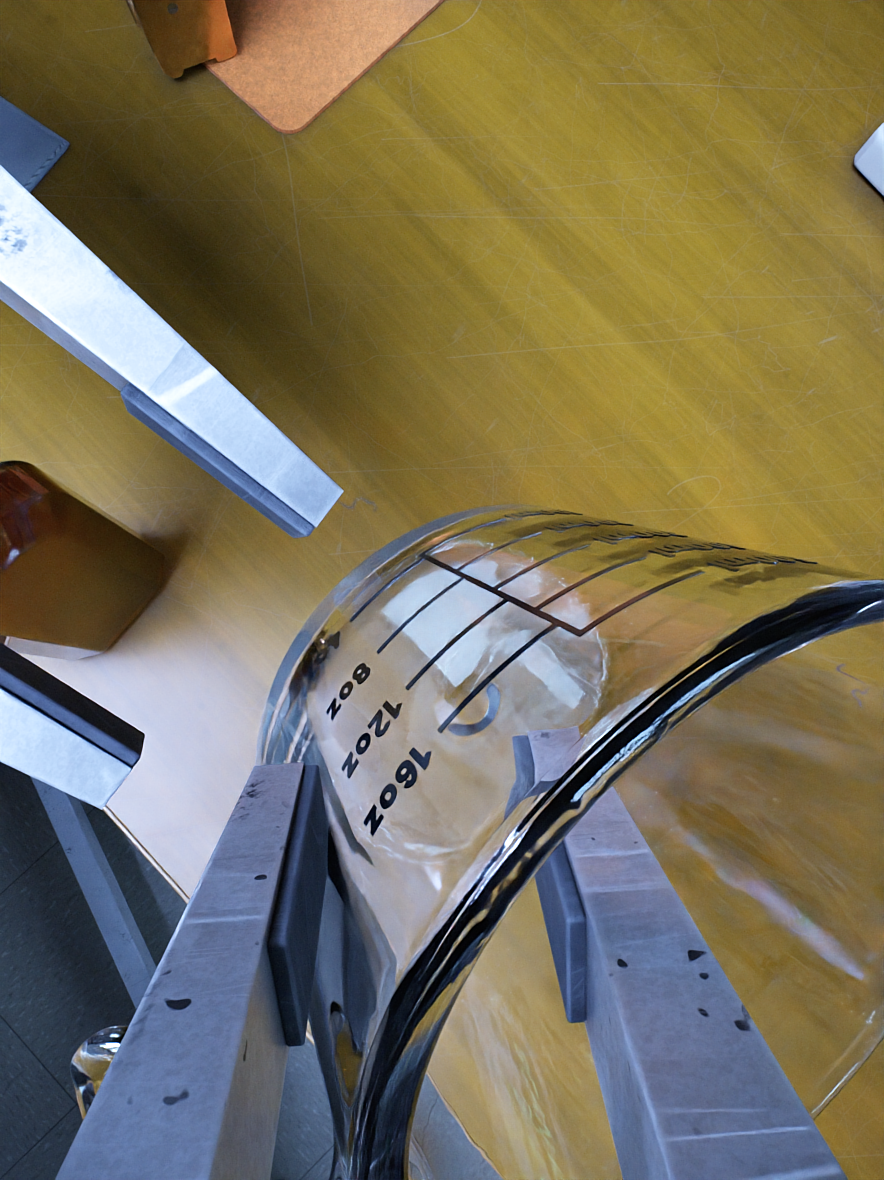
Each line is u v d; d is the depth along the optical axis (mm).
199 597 348
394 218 376
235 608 349
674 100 391
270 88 379
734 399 372
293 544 353
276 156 378
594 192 383
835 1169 52
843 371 377
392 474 360
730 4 400
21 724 104
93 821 1194
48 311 101
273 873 85
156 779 337
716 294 379
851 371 377
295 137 380
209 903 81
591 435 367
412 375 366
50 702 105
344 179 378
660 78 393
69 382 359
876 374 377
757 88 394
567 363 371
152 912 1181
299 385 363
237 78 379
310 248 372
